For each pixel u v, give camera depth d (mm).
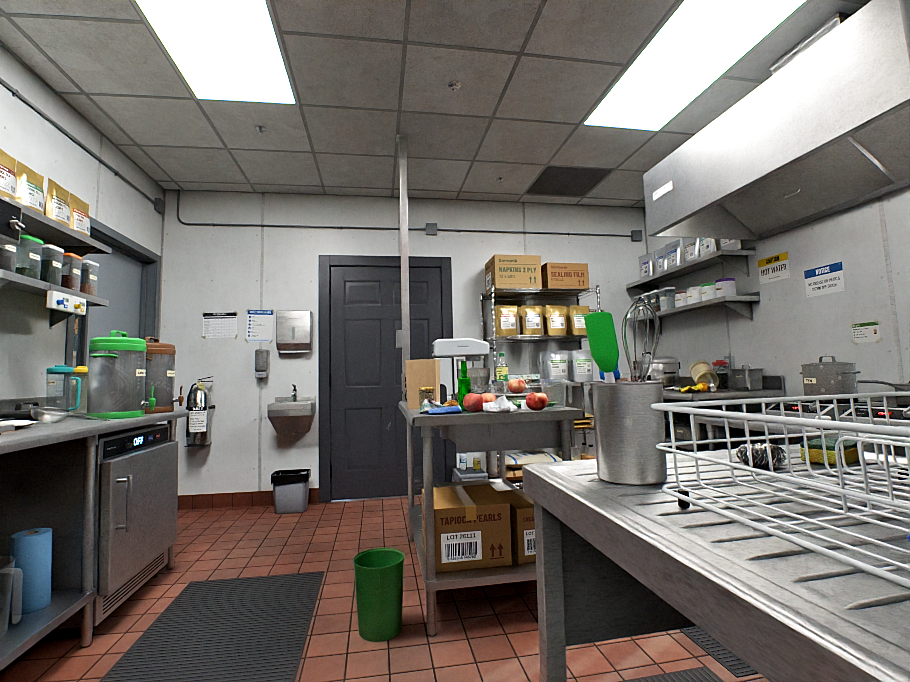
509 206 4442
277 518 3464
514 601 2100
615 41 2290
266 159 3441
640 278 4486
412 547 2813
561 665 737
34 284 2052
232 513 3612
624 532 473
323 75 2499
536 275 3970
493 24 2163
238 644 1783
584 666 1606
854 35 1693
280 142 3199
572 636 794
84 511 1803
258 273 3983
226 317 3901
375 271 4166
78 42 2159
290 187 3964
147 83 2497
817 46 1846
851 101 1716
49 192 2315
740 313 3326
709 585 349
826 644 254
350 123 2989
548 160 3595
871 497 303
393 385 4096
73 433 1643
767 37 2249
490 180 3942
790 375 3022
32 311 2369
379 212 4218
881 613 293
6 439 1344
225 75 2451
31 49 2183
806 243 2891
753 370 3112
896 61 1551
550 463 812
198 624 1932
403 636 1834
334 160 3496
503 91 2689
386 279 4176
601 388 698
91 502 1819
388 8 2047
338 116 2903
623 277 4578
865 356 2533
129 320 3537
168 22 2059
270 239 4028
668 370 3559
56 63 2293
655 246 4515
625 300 4558
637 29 2208
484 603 2089
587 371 3973
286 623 1940
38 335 2412
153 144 3153
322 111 2842
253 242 4001
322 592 2236
